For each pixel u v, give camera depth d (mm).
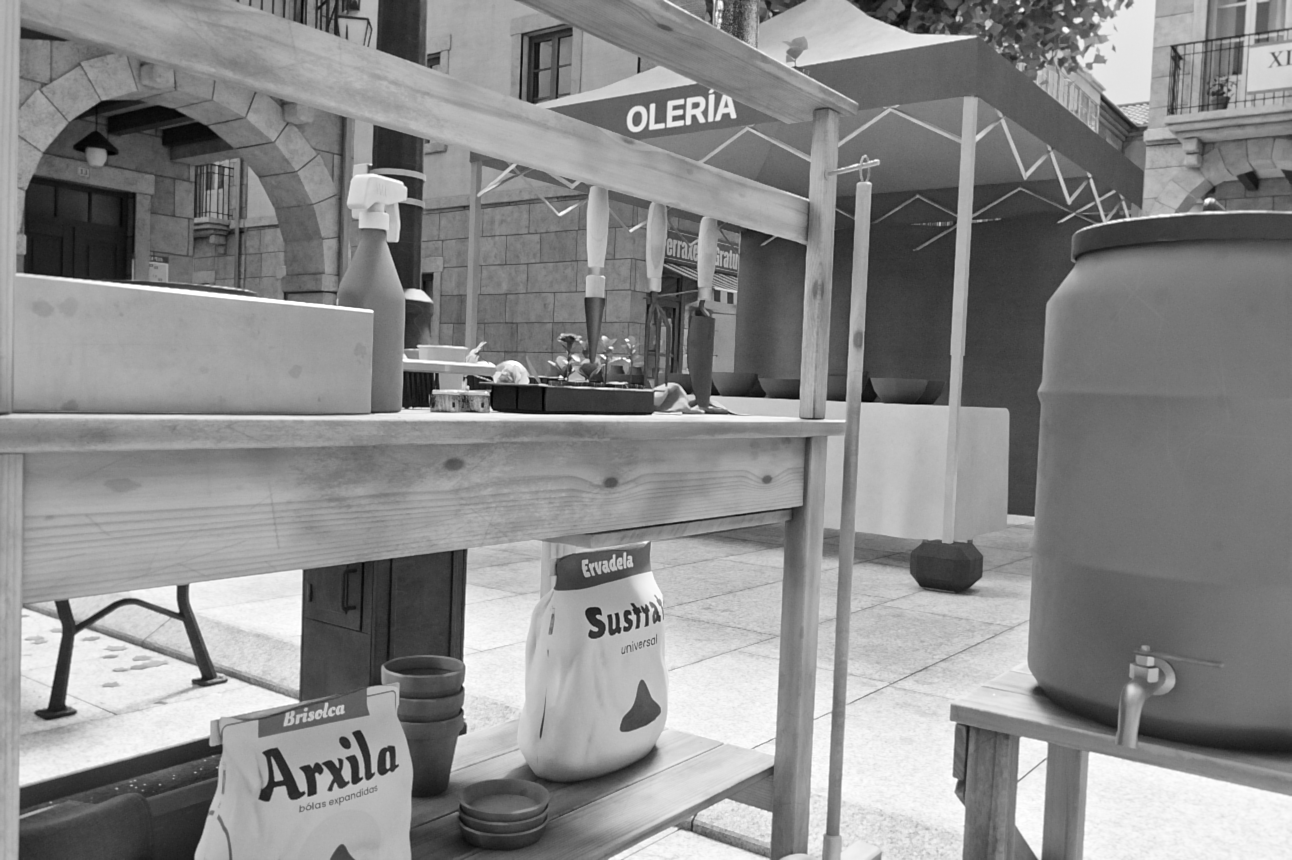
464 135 1188
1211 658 1169
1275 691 1159
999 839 1311
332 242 10636
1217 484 1163
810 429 1741
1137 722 1095
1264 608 1156
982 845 1323
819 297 1806
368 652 2282
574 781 1748
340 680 2339
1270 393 1144
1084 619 1259
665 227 1553
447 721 1648
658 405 1812
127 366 930
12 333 801
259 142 10157
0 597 803
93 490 863
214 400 997
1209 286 1165
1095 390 1246
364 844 1245
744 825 2165
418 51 2365
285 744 1217
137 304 934
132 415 897
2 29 784
